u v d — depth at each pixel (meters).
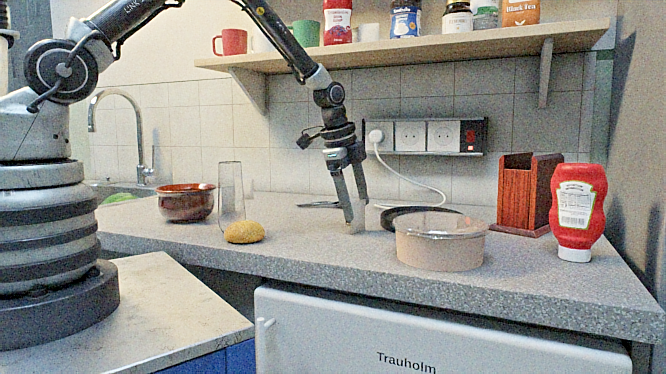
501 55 1.053
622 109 0.851
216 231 0.849
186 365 0.431
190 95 1.497
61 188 0.465
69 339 0.444
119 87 1.648
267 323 0.675
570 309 0.503
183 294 0.564
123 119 1.657
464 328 0.565
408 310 0.617
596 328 0.493
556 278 0.571
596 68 0.974
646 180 0.673
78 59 0.474
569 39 0.868
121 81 1.649
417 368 0.594
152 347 0.427
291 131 1.335
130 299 0.549
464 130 1.063
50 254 0.451
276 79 1.338
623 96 0.847
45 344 0.434
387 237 0.793
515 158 0.868
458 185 1.130
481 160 1.098
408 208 0.957
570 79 0.992
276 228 0.871
